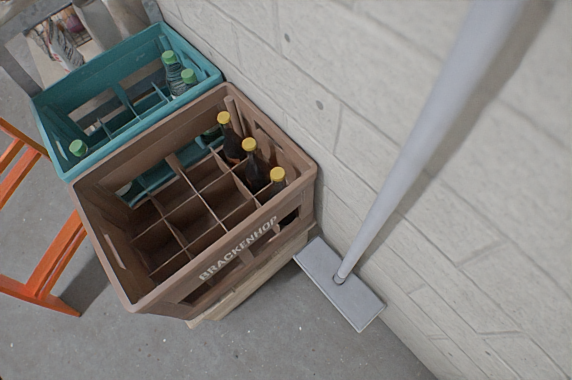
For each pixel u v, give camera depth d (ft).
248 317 3.145
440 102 0.593
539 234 0.827
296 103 1.585
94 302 3.253
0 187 2.180
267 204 1.703
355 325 2.410
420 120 0.677
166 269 2.127
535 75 0.587
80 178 1.840
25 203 3.892
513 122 0.699
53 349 3.004
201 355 2.982
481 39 0.449
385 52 0.899
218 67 2.225
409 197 1.287
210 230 2.172
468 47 0.473
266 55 1.516
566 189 0.675
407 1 0.729
